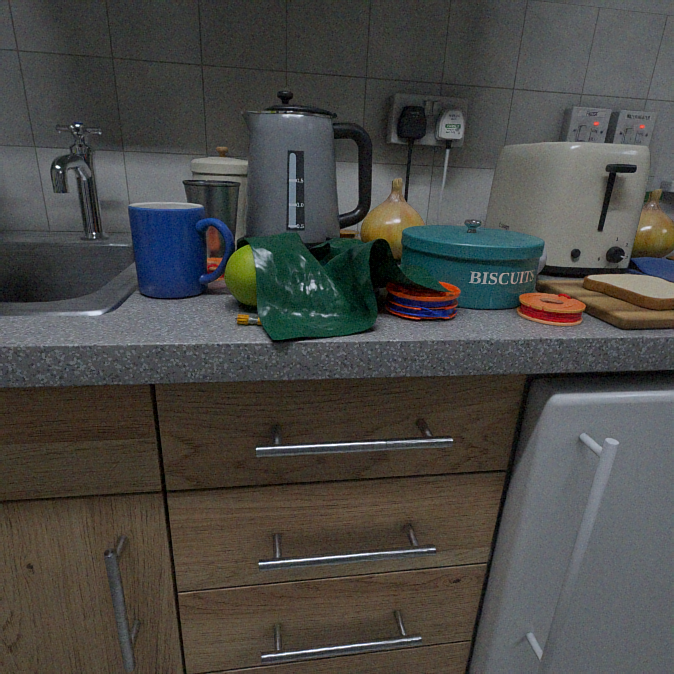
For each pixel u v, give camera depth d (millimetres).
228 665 590
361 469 511
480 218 999
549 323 475
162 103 832
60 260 771
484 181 972
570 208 660
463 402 499
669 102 971
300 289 452
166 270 487
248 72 835
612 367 463
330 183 695
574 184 650
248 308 484
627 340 454
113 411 442
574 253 676
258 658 594
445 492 541
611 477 518
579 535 488
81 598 516
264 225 685
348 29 835
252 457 484
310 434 484
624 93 950
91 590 514
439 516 553
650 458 516
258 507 508
